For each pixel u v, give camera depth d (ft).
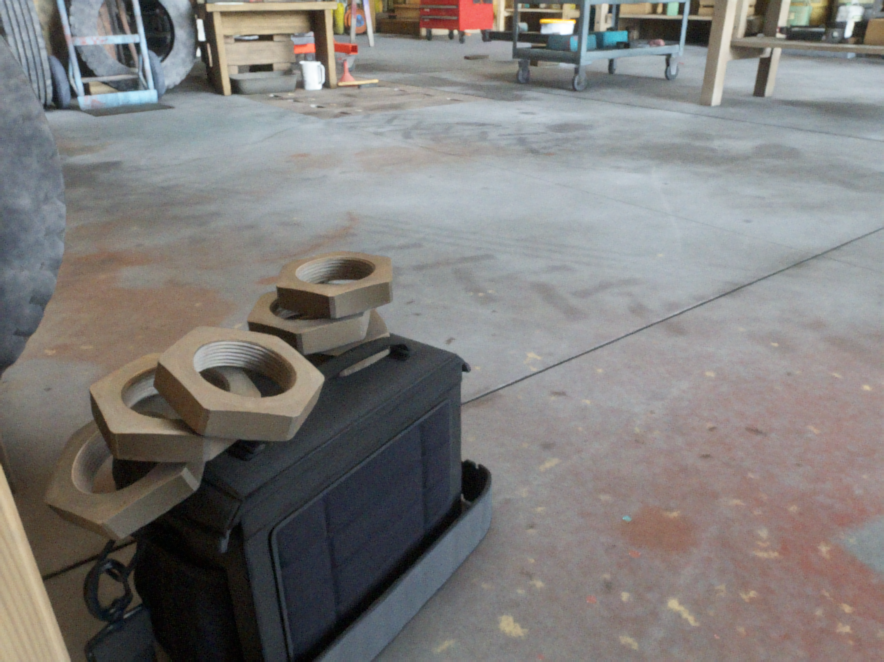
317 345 1.877
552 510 2.498
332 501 1.725
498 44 23.885
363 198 6.281
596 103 11.377
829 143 8.312
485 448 2.840
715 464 2.731
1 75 2.244
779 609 2.092
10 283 2.457
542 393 3.223
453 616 2.079
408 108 11.084
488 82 14.086
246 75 13.275
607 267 4.673
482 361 3.505
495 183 6.728
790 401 3.142
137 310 4.104
